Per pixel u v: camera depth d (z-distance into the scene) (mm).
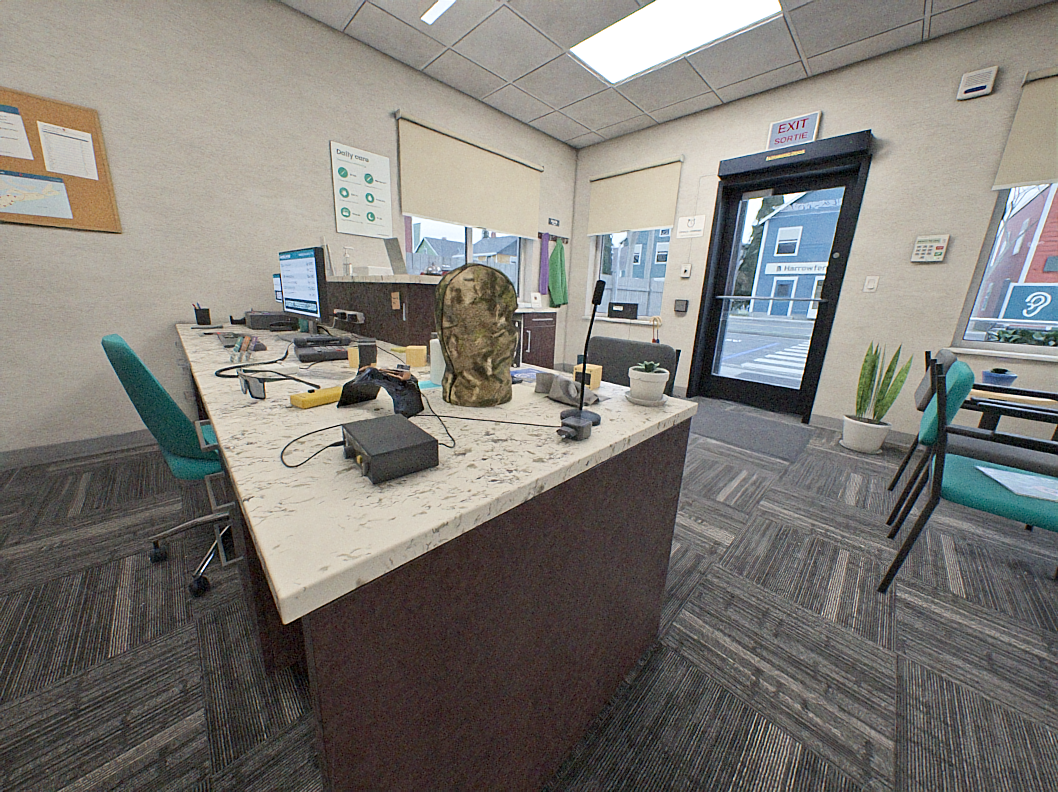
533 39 2532
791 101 2931
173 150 2097
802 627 1157
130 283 2081
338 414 769
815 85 2817
